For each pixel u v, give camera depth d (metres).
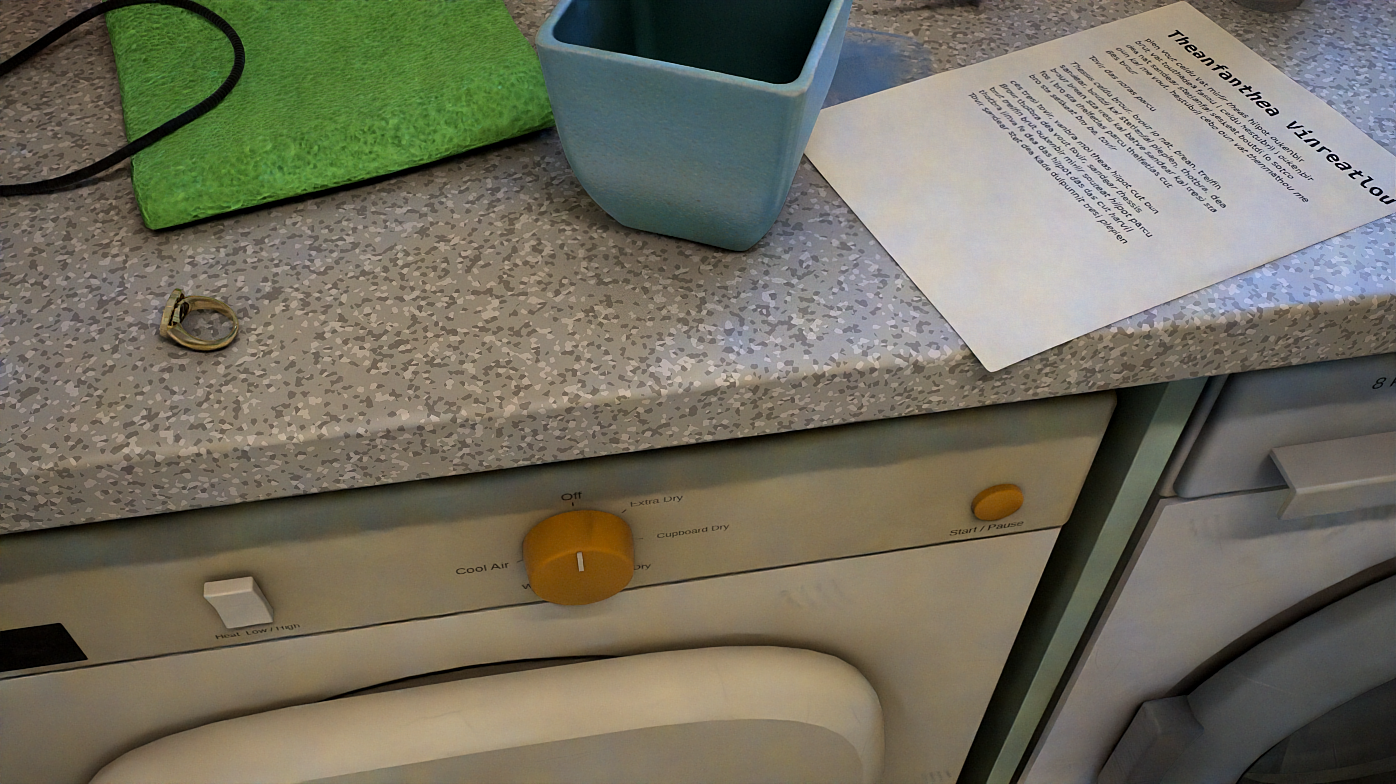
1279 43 0.537
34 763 0.611
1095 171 0.479
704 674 0.619
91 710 0.583
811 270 0.443
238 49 0.502
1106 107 0.506
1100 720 0.812
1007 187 0.472
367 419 0.397
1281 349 0.447
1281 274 0.443
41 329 0.422
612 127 0.398
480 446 0.412
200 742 0.596
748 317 0.427
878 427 0.517
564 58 0.380
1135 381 0.447
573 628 0.601
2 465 0.384
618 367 0.412
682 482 0.518
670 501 0.527
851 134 0.492
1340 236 0.456
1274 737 0.756
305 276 0.439
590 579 0.526
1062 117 0.501
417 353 0.415
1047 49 0.532
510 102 0.472
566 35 0.397
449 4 0.523
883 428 0.518
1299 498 0.573
